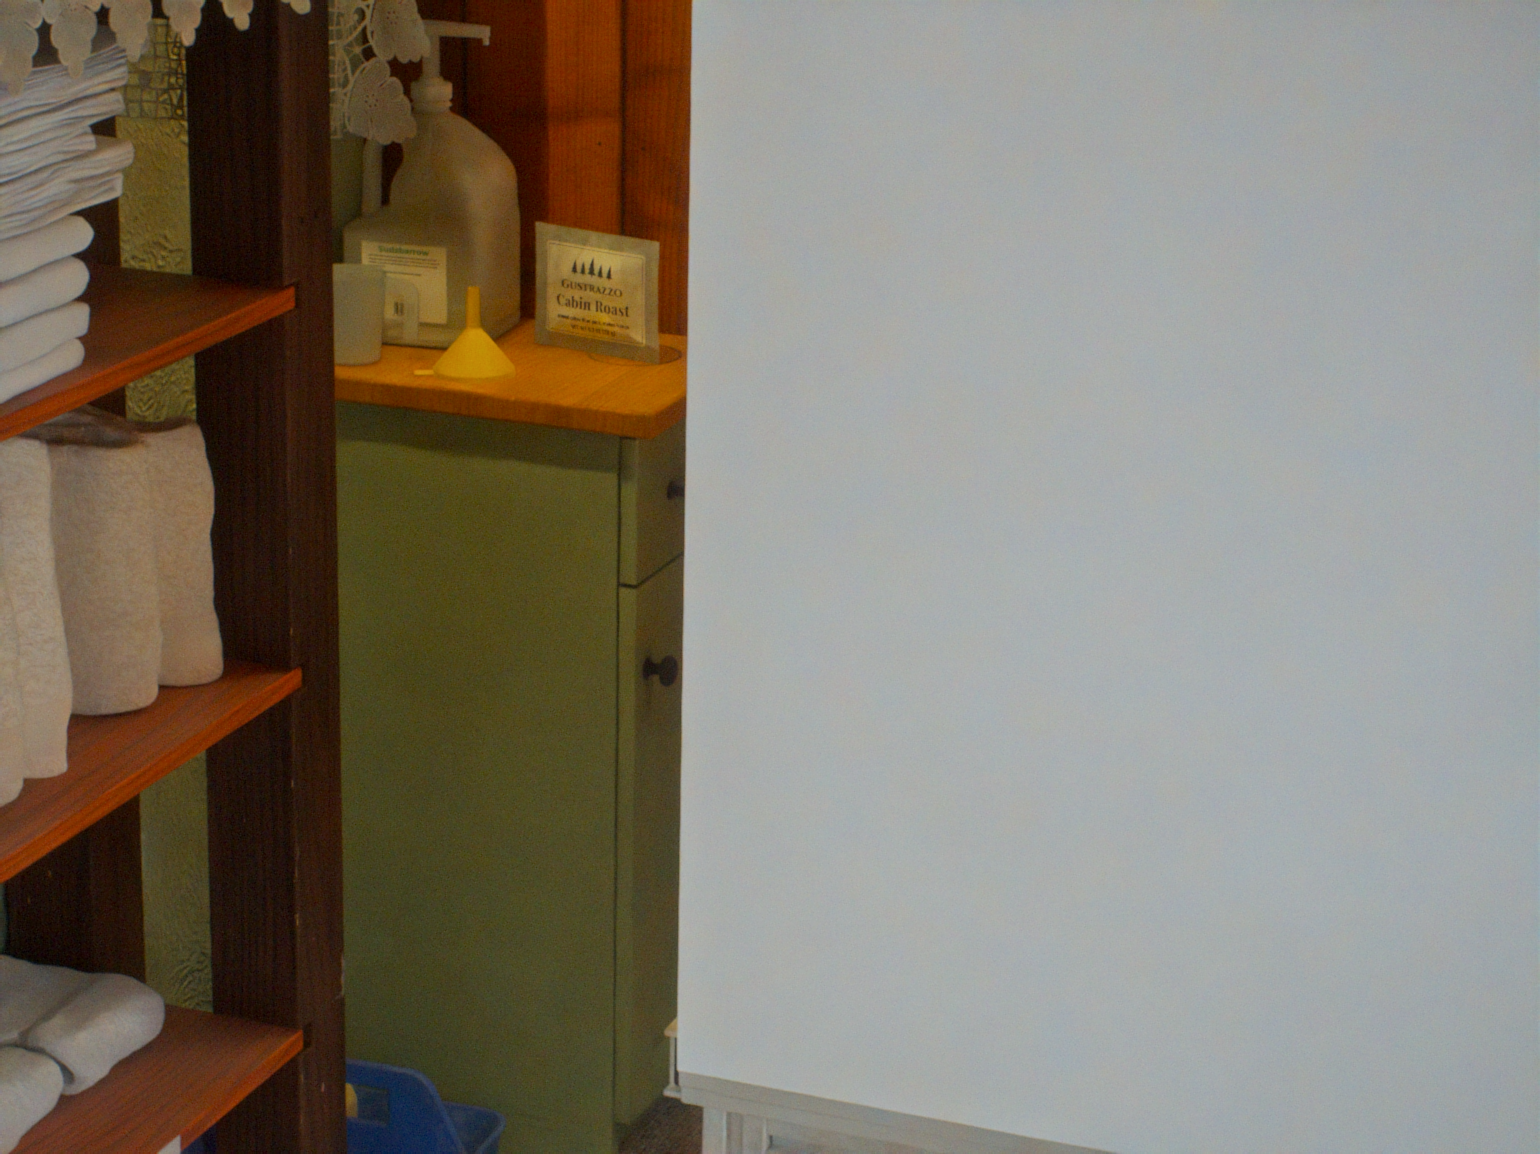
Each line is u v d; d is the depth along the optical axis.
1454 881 1.938
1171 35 1.863
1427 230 1.844
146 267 3.437
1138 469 1.936
